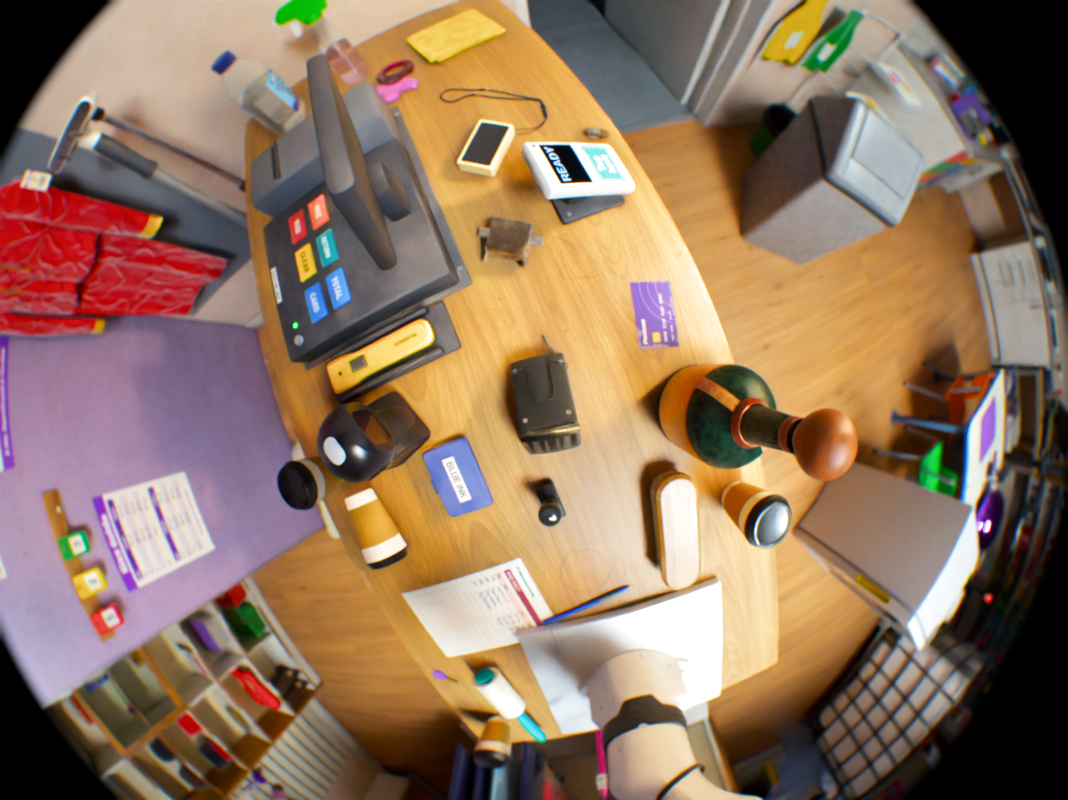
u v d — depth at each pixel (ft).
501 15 1.261
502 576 1.474
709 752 3.236
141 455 2.259
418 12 1.304
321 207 1.288
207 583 2.488
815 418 0.521
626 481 1.377
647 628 1.344
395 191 1.073
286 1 0.740
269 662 5.162
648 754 0.754
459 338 1.427
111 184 0.970
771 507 0.967
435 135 1.377
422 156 1.393
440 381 1.450
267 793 2.307
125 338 2.286
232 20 0.632
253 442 4.129
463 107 1.348
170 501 2.467
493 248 1.288
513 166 1.344
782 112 2.823
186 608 2.052
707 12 1.811
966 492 1.628
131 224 1.228
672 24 2.489
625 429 1.364
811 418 0.533
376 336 1.389
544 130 1.311
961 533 1.066
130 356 2.345
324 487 1.294
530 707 1.527
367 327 1.417
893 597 1.638
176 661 3.008
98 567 1.228
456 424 1.453
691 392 1.015
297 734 4.337
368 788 4.573
